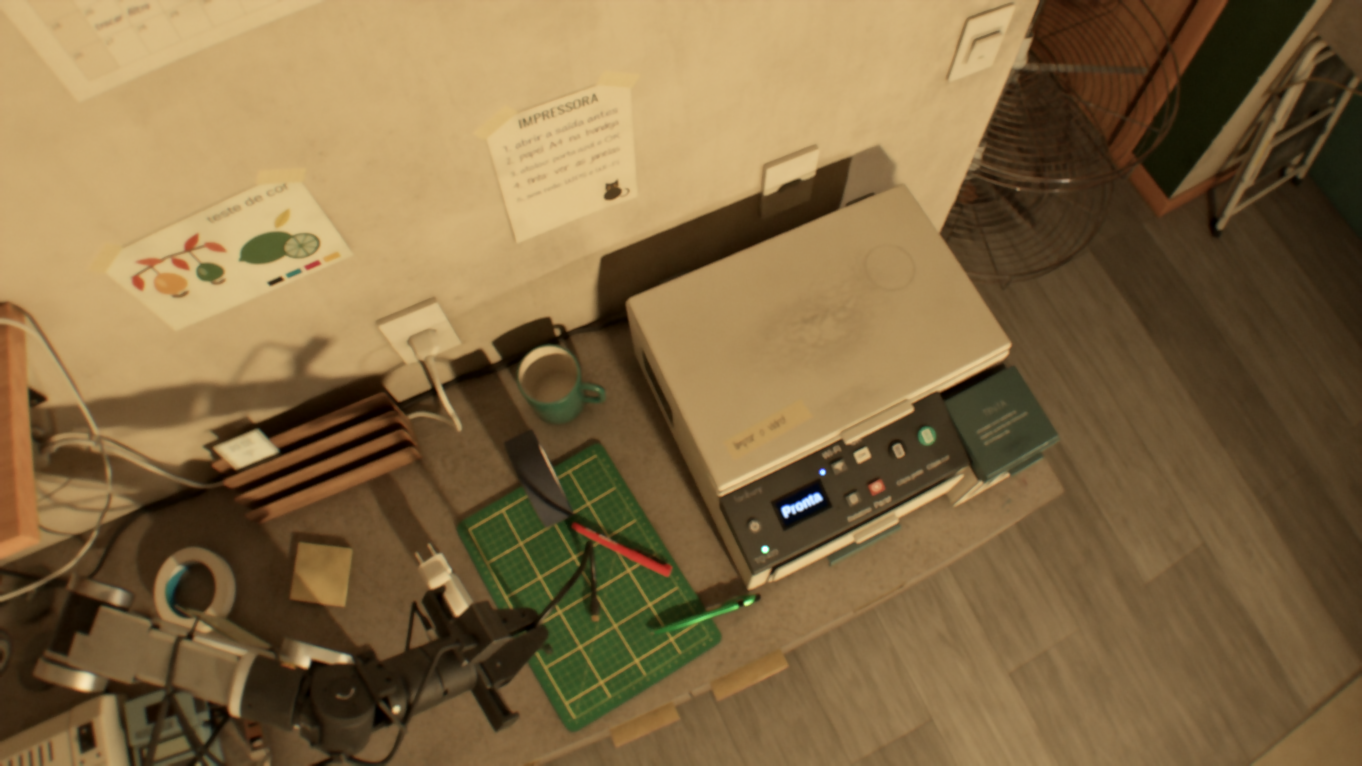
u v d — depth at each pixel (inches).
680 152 38.77
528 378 44.76
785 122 40.63
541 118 32.61
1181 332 81.45
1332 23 62.74
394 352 41.48
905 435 38.83
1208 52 73.50
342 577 40.77
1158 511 72.56
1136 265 85.24
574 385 42.80
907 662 66.71
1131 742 62.66
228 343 34.57
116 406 34.12
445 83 28.87
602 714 38.08
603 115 34.17
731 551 40.77
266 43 23.92
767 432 37.75
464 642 27.86
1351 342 80.64
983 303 40.91
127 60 21.75
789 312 40.64
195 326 32.60
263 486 40.63
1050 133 93.45
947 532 42.68
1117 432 76.42
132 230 26.87
